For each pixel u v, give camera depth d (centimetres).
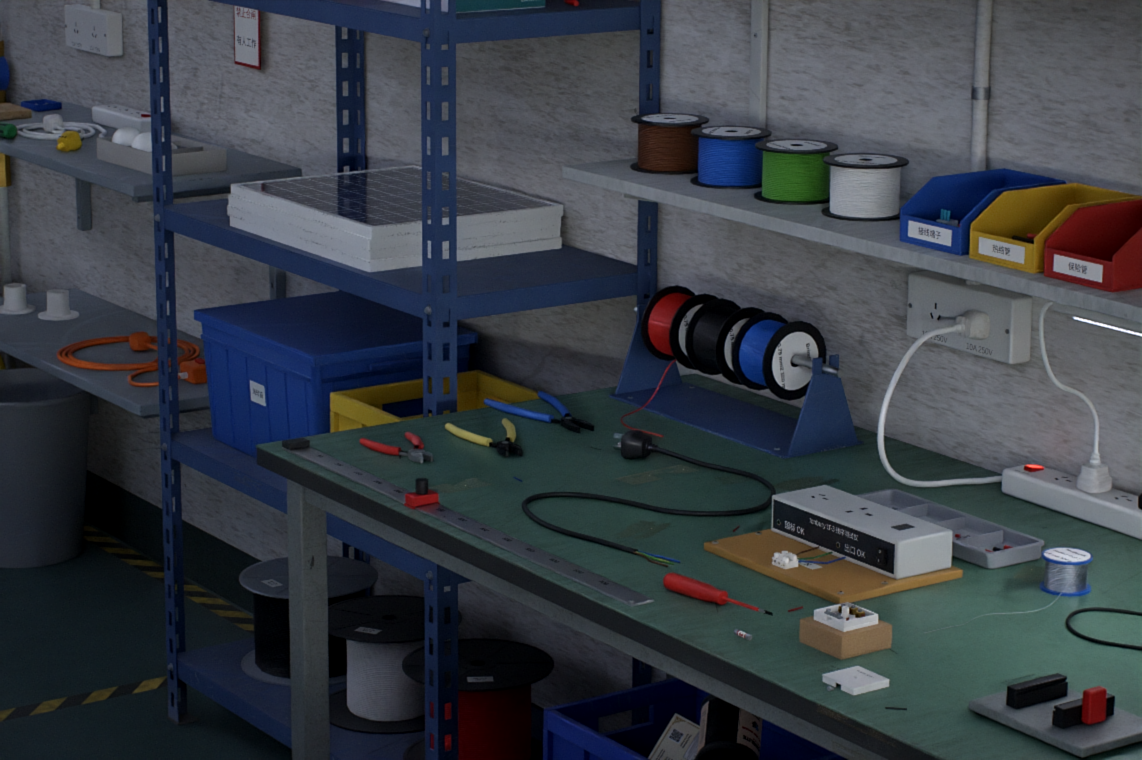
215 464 468.1
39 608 554.6
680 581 316.0
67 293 572.1
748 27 398.9
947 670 292.5
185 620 548.0
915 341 356.0
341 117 491.2
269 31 515.6
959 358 371.1
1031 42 352.3
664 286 423.9
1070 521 345.4
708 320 388.7
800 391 380.6
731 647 299.1
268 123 520.5
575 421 387.6
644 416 394.0
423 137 399.0
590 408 398.2
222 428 476.2
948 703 282.9
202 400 509.8
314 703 383.5
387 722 460.2
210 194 510.0
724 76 405.0
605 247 435.4
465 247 430.4
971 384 369.8
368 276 418.0
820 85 387.4
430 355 456.8
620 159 400.6
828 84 386.0
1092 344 350.3
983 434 369.2
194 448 474.7
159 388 481.3
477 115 460.8
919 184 373.2
